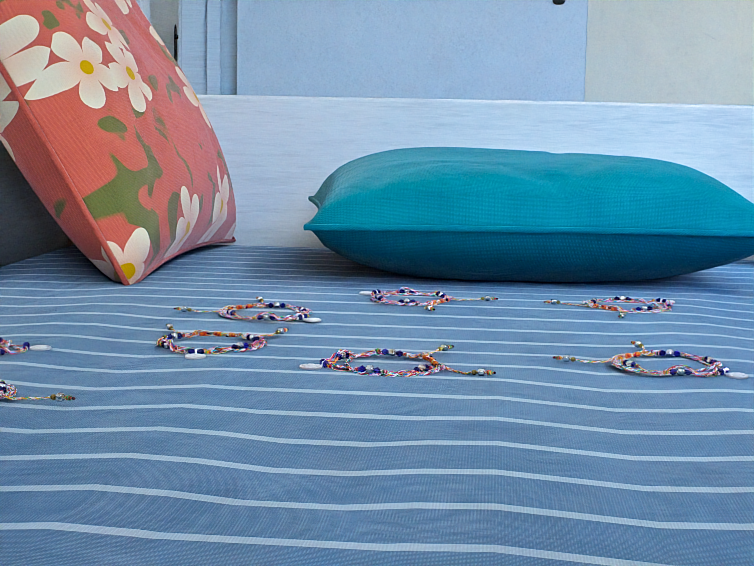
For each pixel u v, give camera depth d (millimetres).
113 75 1089
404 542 417
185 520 438
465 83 2498
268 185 1454
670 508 468
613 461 530
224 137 1452
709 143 1401
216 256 1281
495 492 471
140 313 887
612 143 1411
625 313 918
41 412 598
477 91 2496
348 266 1216
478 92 2495
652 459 536
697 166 1405
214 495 468
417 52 2508
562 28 2451
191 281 1069
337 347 776
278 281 1087
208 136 1265
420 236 1040
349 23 2525
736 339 830
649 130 1405
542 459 523
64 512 437
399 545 414
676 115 1400
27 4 1042
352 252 1050
